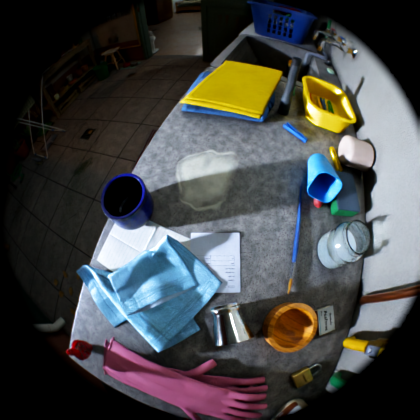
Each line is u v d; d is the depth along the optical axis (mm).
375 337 192
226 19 1482
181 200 400
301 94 563
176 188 411
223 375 260
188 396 213
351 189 371
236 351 282
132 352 249
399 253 225
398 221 251
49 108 1718
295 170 430
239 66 553
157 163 437
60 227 1262
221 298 324
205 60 2185
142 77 2083
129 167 1474
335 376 201
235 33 1630
